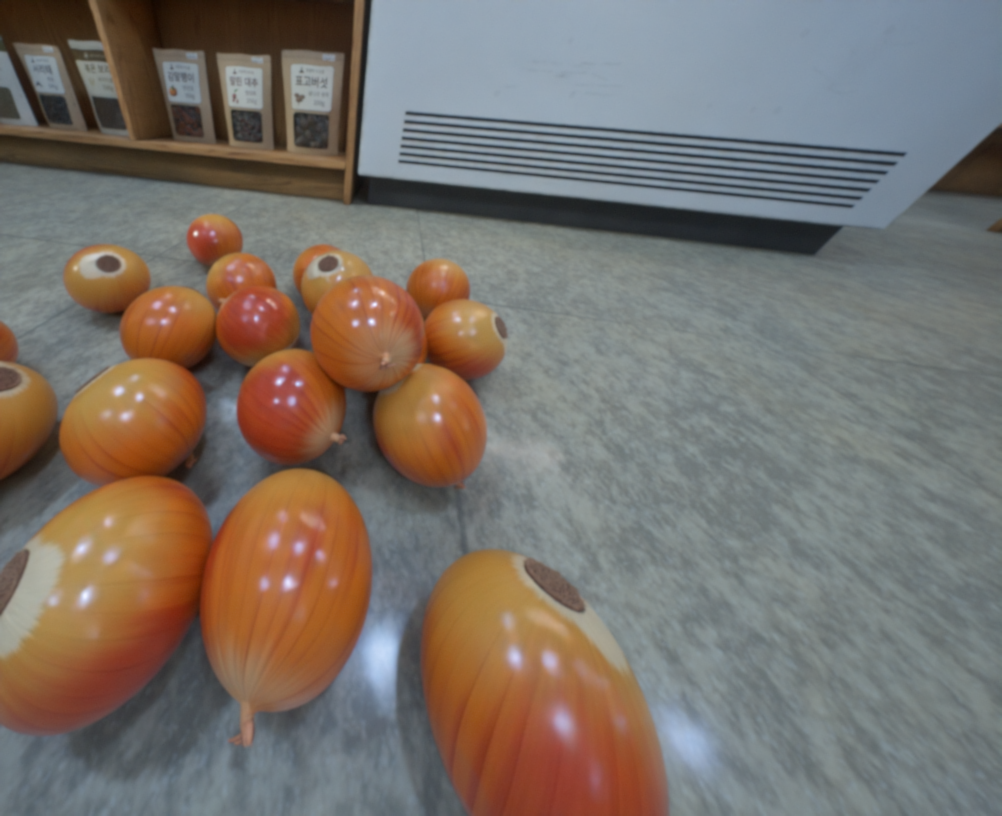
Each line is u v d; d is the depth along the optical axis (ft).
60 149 2.955
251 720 0.333
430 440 0.577
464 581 0.408
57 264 1.443
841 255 2.429
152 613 0.368
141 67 2.607
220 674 0.354
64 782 0.376
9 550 0.557
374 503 0.665
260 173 2.762
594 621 0.361
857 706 0.471
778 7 1.670
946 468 0.841
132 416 0.550
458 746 0.318
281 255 1.700
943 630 0.554
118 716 0.418
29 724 0.314
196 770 0.388
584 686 0.304
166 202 2.365
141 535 0.397
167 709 0.425
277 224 2.121
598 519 0.670
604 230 2.552
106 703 0.340
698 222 2.404
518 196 2.516
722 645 0.517
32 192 2.342
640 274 1.827
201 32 2.695
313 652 0.346
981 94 1.719
